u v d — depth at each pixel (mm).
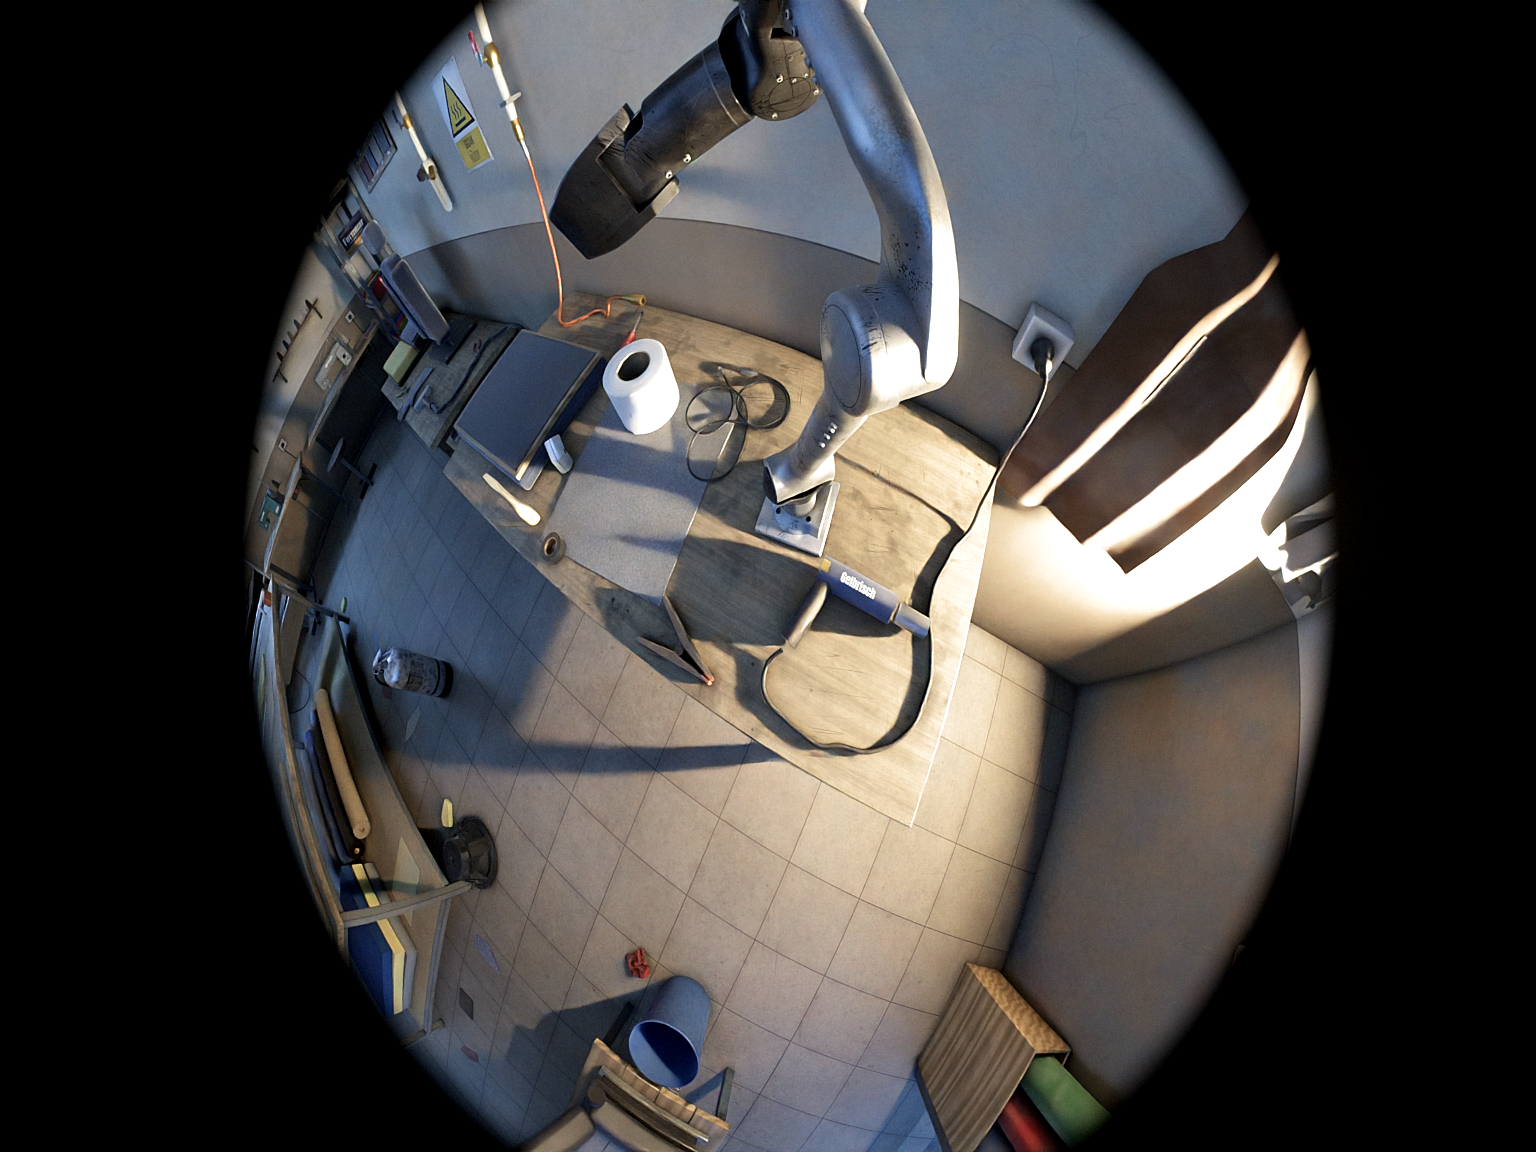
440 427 1110
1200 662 655
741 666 561
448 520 1668
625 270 794
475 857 1005
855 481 663
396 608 1481
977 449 688
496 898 1033
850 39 89
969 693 1341
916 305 160
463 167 546
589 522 646
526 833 1154
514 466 633
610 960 1002
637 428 691
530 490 680
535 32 242
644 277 793
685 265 714
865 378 170
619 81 362
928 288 145
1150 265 258
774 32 117
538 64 310
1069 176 258
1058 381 497
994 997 751
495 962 913
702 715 1341
